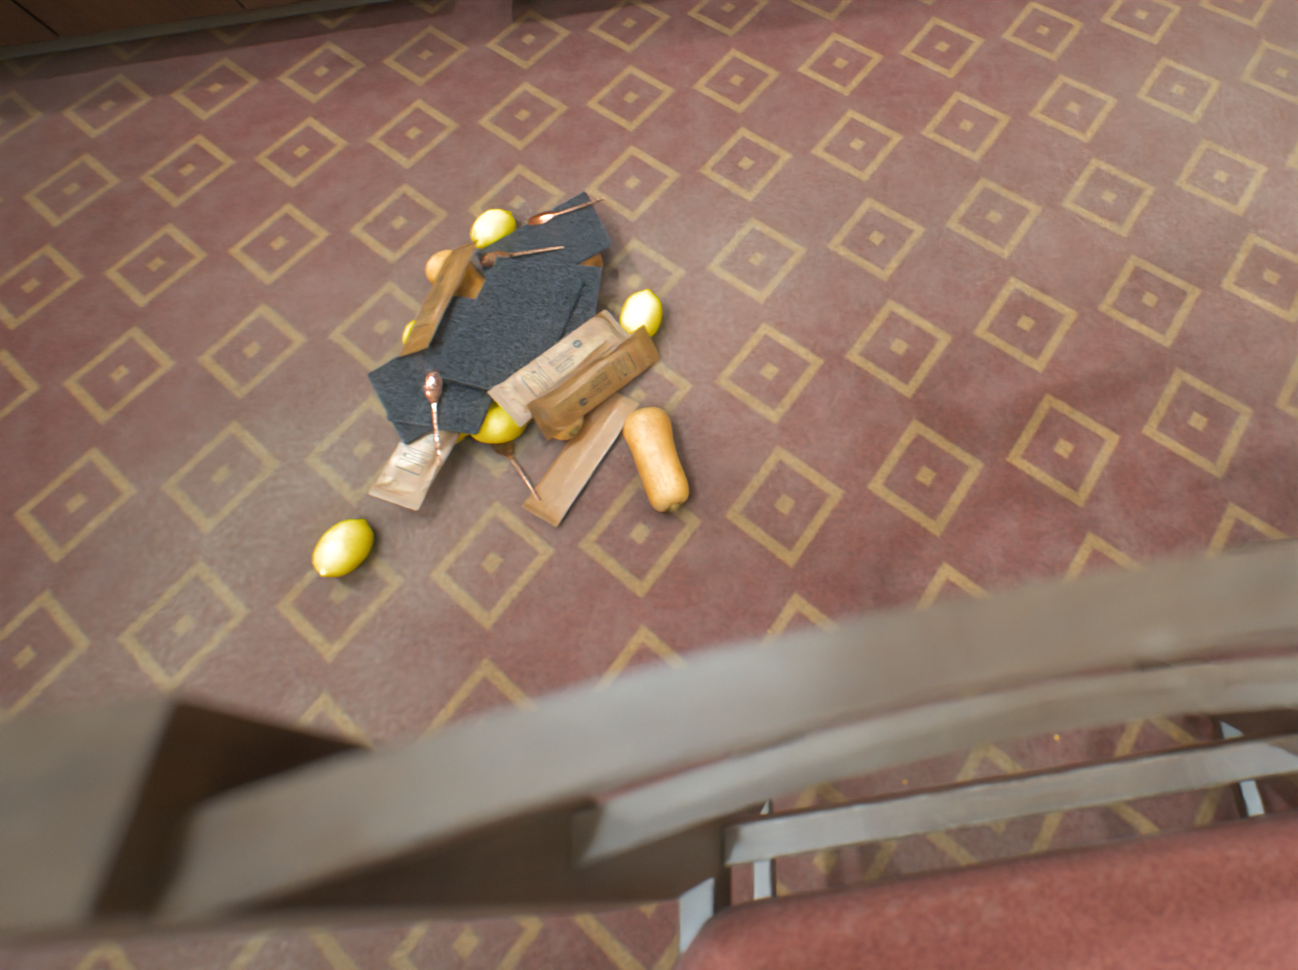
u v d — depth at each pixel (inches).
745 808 21.59
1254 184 47.10
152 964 30.37
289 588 37.16
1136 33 53.62
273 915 6.17
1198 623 5.93
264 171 49.85
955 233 45.98
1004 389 41.08
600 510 38.56
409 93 52.84
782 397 41.22
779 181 48.25
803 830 18.91
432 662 35.38
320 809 5.50
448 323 40.55
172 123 52.13
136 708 5.51
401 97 52.68
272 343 43.70
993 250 45.33
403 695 34.75
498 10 56.65
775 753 11.71
